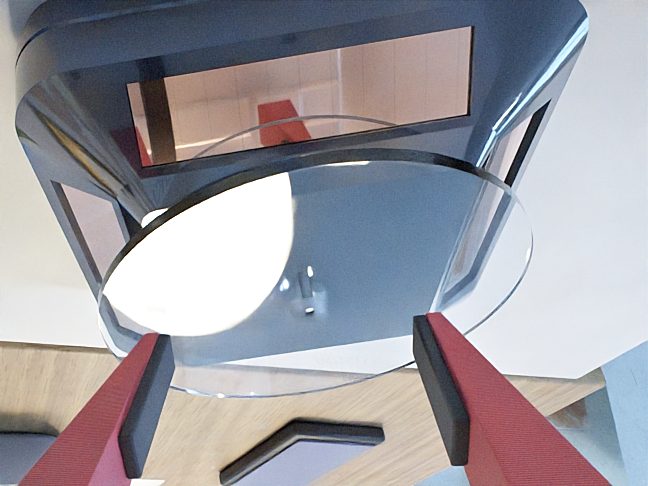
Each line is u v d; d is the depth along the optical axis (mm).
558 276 272
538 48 133
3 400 367
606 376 2045
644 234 252
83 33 135
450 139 140
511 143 155
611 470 1834
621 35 169
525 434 75
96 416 91
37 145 144
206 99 136
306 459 477
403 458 546
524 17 129
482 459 77
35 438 405
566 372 365
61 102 135
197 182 143
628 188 225
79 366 341
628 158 212
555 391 447
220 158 141
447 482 1671
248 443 473
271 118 138
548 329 315
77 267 231
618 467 1846
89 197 155
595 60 175
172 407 401
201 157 142
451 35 131
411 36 131
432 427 485
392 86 136
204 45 130
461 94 137
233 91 135
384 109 138
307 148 140
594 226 243
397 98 137
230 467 509
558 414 1798
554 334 321
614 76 181
